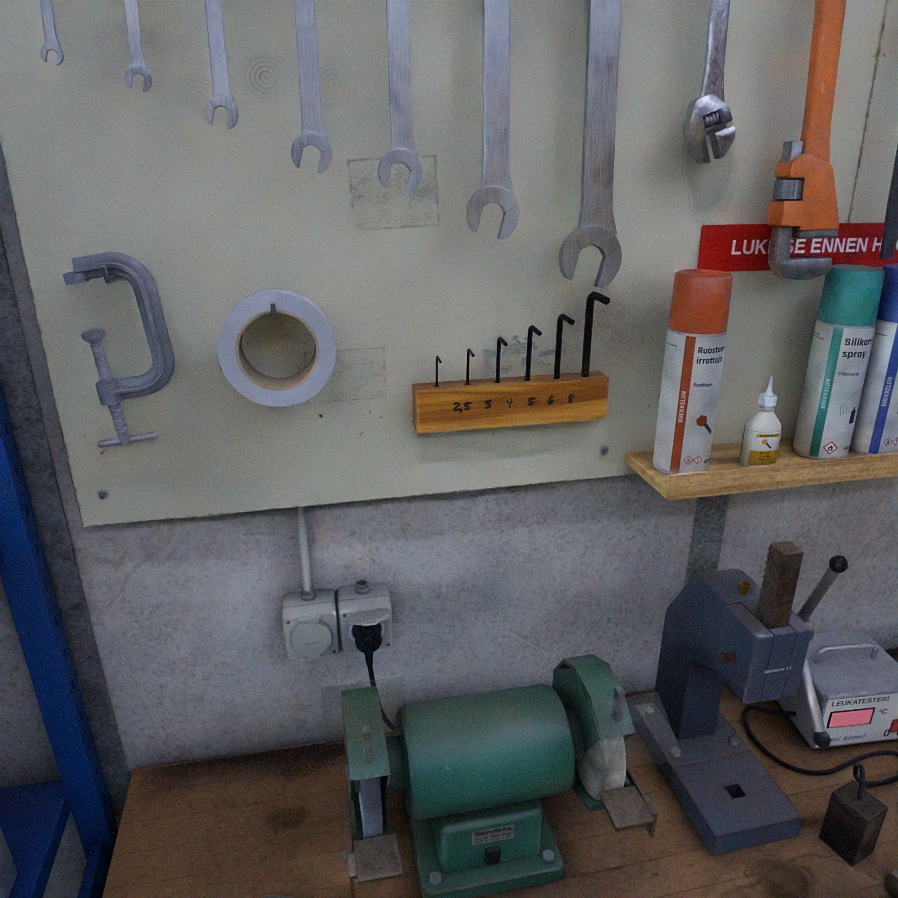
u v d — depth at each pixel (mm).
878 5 762
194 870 831
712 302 756
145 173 680
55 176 664
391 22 645
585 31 713
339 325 773
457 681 1051
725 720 1008
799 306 881
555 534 990
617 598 1055
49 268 693
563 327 827
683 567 1059
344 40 672
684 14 726
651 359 866
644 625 1086
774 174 780
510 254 783
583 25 710
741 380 903
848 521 1095
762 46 754
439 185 740
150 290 683
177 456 789
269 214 717
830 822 844
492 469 877
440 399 797
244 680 974
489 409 813
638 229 802
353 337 781
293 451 815
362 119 702
